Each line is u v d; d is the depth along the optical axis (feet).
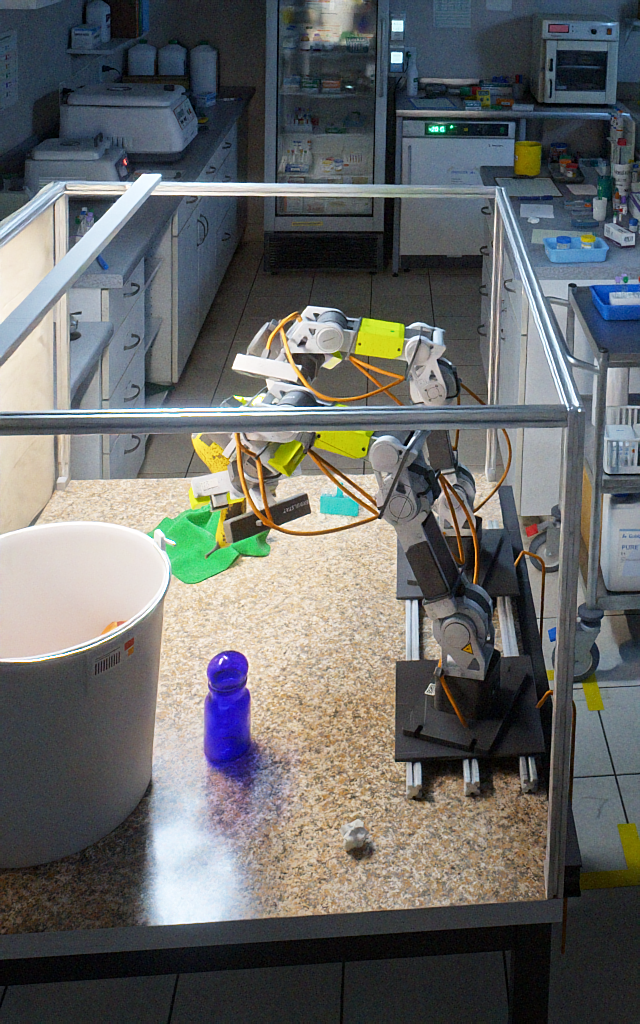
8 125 14.023
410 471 5.357
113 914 4.384
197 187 7.371
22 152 14.358
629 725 9.300
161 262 14.191
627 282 11.546
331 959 4.487
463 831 4.843
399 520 5.295
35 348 7.000
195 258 15.742
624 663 10.062
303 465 13.337
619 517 9.774
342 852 4.712
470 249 20.282
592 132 22.480
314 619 6.225
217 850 4.697
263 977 7.006
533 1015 4.623
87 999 6.822
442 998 6.919
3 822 4.521
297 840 4.763
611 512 9.785
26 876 4.537
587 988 7.020
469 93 20.849
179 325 14.595
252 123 21.600
